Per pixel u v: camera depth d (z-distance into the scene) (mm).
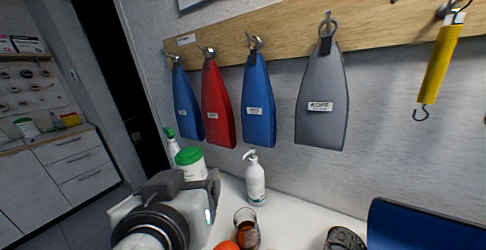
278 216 507
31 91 1537
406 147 350
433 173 342
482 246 266
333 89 317
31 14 1476
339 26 318
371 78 337
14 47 1443
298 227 467
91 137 1657
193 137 635
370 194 430
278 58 405
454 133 302
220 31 465
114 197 1810
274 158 563
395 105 333
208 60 475
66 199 1540
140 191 182
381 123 358
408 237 315
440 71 243
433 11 250
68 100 1759
